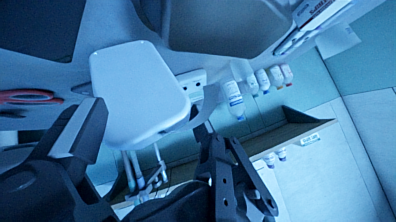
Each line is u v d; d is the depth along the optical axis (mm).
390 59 385
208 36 103
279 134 433
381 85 427
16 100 144
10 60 99
